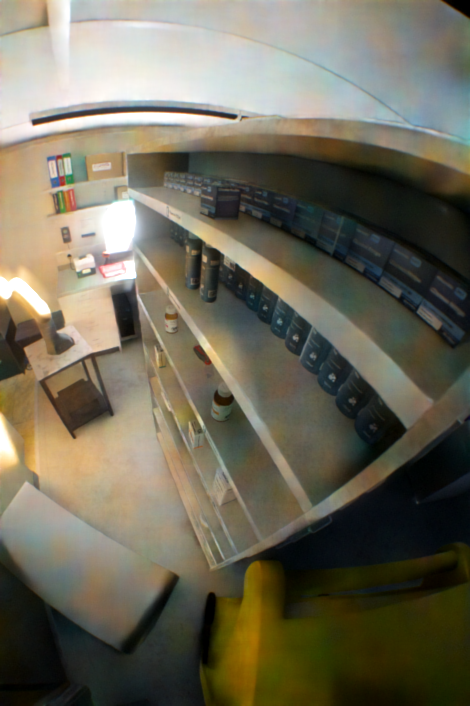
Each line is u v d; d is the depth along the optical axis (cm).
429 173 9.8
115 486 194.8
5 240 184.0
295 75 35.8
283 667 38.3
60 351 171.0
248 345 50.9
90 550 89.3
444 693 23.6
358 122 9.1
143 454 213.4
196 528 165.4
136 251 90.3
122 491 192.7
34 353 171.1
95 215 207.2
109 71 37.1
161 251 83.5
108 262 233.8
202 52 29.0
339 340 20.5
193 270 59.8
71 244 220.4
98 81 43.5
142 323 126.9
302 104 61.4
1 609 124.6
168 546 169.3
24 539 88.2
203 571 159.4
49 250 214.5
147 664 117.3
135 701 98.8
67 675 104.6
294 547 169.8
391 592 77.2
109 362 279.3
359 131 9.5
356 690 31.8
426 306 20.6
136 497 190.5
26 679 96.0
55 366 162.8
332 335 21.1
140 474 202.3
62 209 175.8
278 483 60.5
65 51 19.8
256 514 55.7
